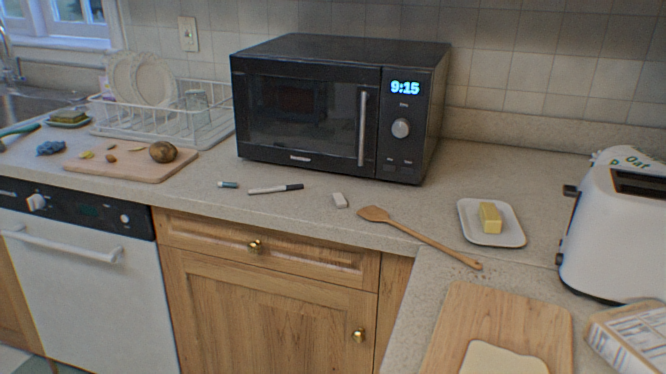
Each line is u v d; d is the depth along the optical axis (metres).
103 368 1.600
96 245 1.327
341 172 1.189
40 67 1.896
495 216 0.958
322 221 1.006
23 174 1.248
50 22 1.960
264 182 1.172
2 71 1.859
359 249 1.040
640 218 0.696
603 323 0.669
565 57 1.274
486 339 0.682
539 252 0.910
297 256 1.119
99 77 1.719
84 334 1.548
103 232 1.294
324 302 1.143
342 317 1.155
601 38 1.228
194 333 1.365
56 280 1.467
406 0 1.345
